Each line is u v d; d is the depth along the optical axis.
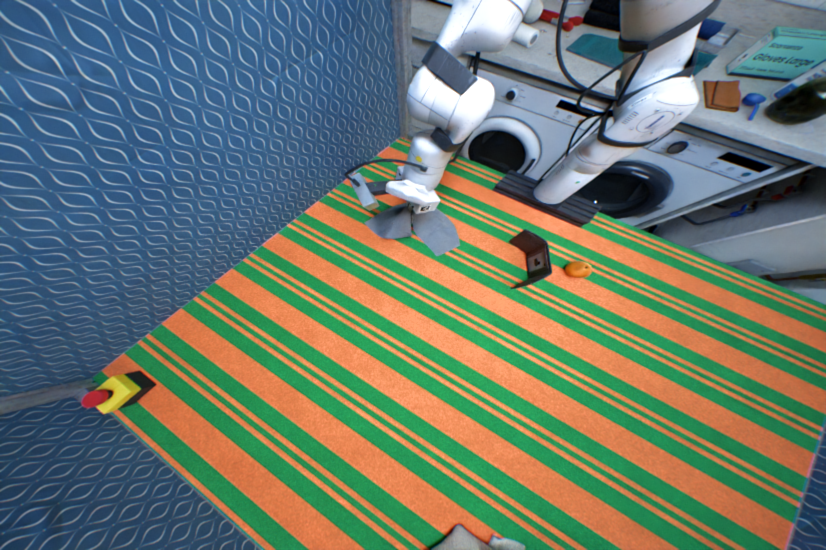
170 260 0.480
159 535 0.381
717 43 0.822
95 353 0.502
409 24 0.478
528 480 0.464
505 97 0.985
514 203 0.691
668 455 0.475
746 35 0.836
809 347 0.541
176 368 0.546
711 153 0.815
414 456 0.480
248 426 0.503
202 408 0.516
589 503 0.450
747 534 0.432
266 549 0.434
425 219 0.637
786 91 0.697
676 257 0.624
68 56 0.238
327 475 0.471
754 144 0.701
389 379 0.531
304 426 0.501
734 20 0.824
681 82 0.325
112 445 0.461
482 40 0.220
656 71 0.341
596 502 0.451
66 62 0.240
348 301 0.595
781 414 0.496
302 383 0.531
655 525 0.438
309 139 0.525
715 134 0.769
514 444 0.485
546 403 0.510
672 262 0.619
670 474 0.464
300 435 0.496
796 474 0.461
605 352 0.544
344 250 0.645
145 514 0.395
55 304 0.383
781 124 0.689
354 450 0.485
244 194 0.500
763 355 0.537
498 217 0.675
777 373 0.524
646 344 0.549
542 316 0.575
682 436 0.485
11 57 0.217
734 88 0.731
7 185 0.266
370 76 0.528
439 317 0.578
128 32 0.254
